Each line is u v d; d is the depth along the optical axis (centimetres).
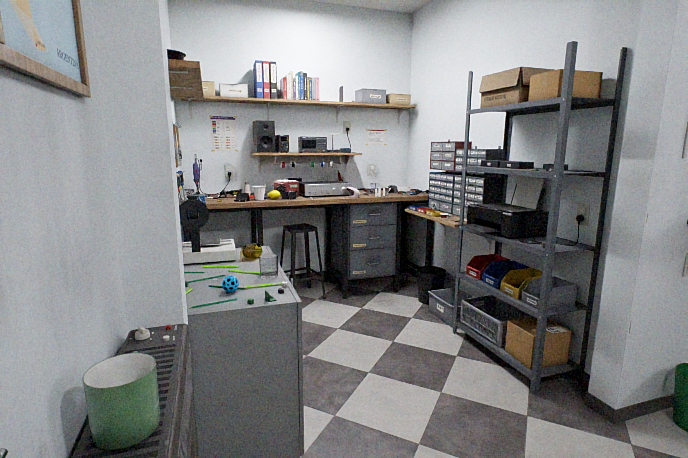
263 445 154.7
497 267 260.7
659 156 169.9
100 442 61.7
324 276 405.8
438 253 365.5
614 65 198.4
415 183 399.2
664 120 166.9
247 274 179.5
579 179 221.0
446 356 255.0
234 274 179.4
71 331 70.9
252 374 147.7
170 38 323.5
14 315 51.5
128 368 69.9
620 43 195.0
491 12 280.4
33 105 60.9
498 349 244.2
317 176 384.6
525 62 253.3
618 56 196.3
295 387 154.5
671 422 194.6
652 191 172.5
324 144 355.4
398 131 403.1
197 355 139.7
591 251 216.5
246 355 145.5
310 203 319.2
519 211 227.7
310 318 310.5
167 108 108.2
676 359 200.9
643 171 173.6
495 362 248.2
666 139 169.4
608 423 193.7
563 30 225.3
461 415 198.8
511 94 225.9
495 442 180.7
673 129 169.6
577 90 197.9
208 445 147.3
